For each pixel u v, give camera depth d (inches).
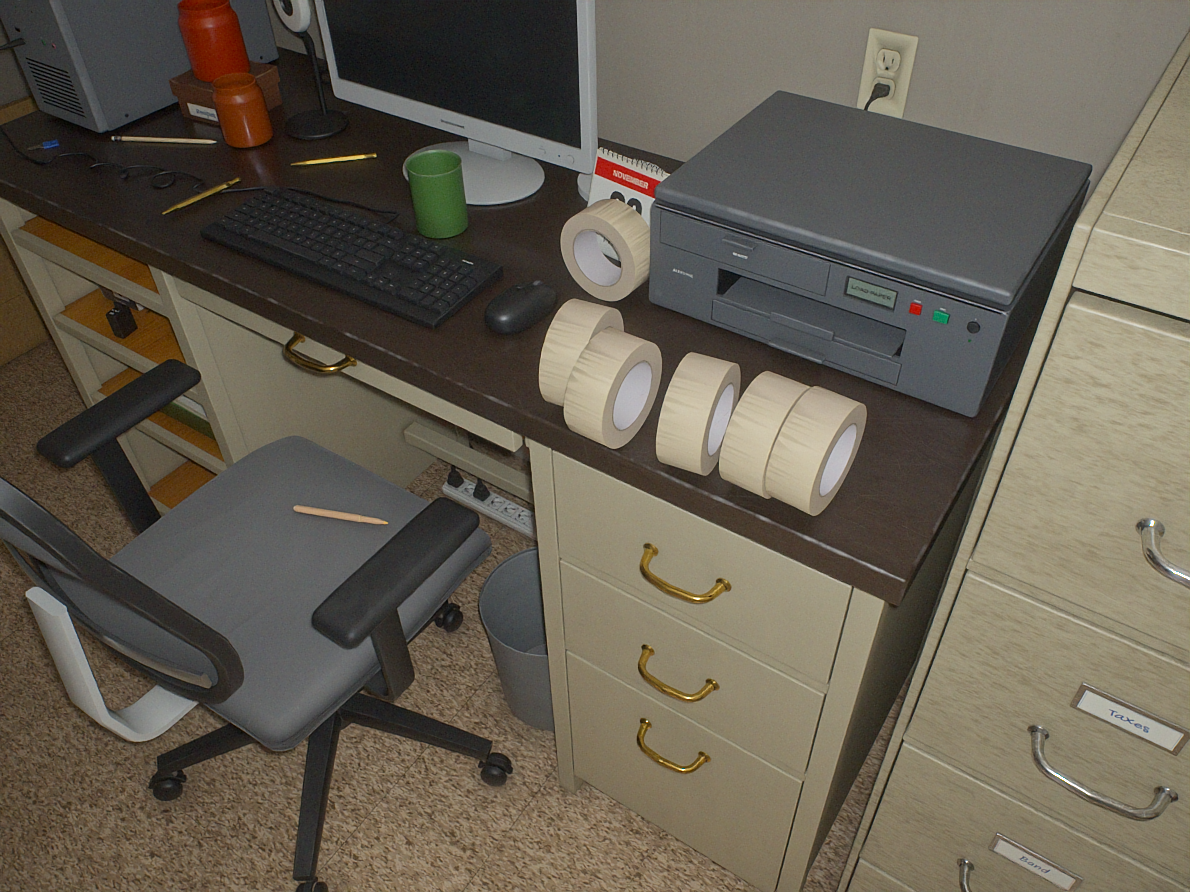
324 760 65.70
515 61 51.92
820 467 35.76
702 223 44.73
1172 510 29.40
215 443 73.56
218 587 57.36
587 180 58.61
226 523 60.96
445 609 77.51
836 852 65.93
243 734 67.49
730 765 54.06
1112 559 31.65
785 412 36.37
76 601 51.99
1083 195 46.44
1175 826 37.09
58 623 45.61
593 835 67.04
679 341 47.36
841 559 37.43
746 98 59.19
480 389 44.85
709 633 47.84
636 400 42.20
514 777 70.29
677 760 57.28
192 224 56.33
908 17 51.12
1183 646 32.06
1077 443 29.90
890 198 43.99
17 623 81.11
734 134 49.01
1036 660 36.15
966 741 41.14
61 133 65.53
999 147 47.56
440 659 77.89
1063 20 47.14
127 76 64.61
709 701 51.35
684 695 49.45
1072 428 29.69
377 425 81.60
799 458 35.92
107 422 57.46
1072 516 31.55
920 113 53.71
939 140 48.21
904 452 41.34
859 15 52.48
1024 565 33.85
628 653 53.22
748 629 45.59
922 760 43.64
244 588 57.33
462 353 46.89
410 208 57.36
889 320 42.08
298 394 72.23
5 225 67.50
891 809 47.31
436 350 47.09
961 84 51.58
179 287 58.03
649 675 50.36
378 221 54.88
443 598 58.16
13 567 85.63
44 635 47.69
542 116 53.07
